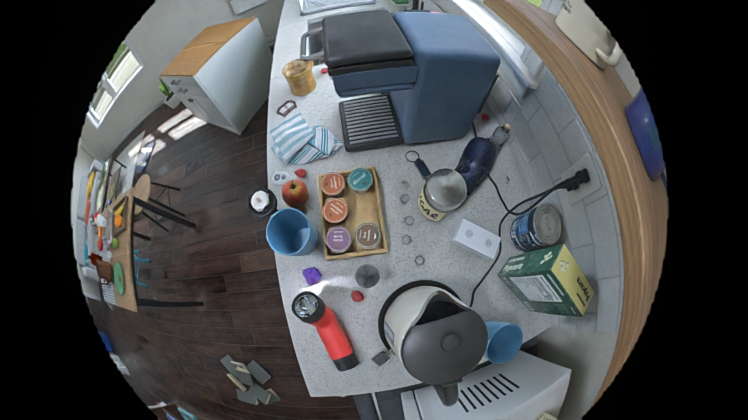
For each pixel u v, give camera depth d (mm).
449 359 249
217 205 1540
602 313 235
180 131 1794
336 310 483
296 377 1206
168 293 1360
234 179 1588
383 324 459
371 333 466
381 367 443
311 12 787
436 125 490
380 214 504
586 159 285
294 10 834
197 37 1145
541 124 404
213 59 1026
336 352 410
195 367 1181
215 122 1681
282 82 663
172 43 1267
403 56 294
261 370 1199
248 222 1495
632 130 76
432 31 309
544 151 423
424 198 462
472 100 409
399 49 289
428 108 428
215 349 1246
